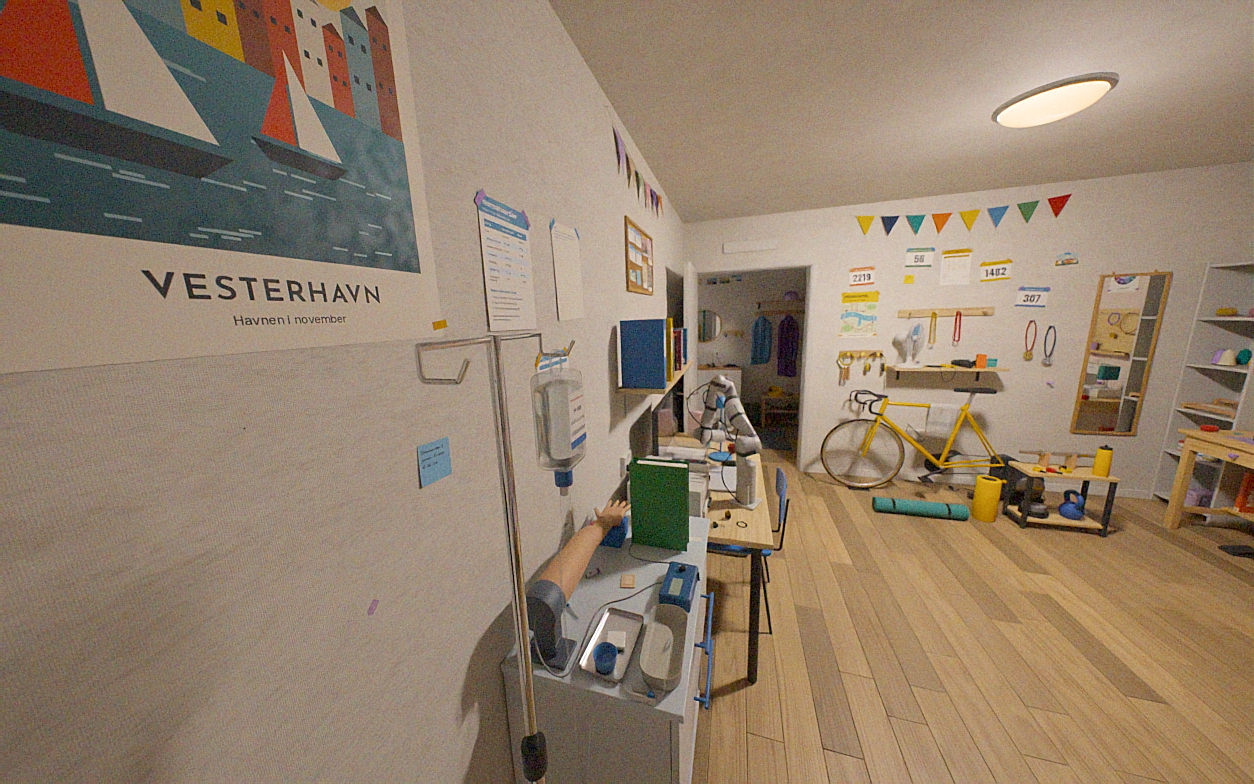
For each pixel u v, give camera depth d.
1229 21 1.270
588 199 1.404
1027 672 1.719
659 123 1.802
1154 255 2.867
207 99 0.395
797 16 1.176
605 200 1.583
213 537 0.408
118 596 0.345
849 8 1.152
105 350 0.335
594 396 1.507
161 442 0.369
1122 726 1.488
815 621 2.044
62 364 0.313
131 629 0.353
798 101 1.657
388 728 0.623
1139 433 3.088
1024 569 2.377
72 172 0.316
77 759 0.326
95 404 0.331
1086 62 1.461
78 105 0.319
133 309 0.350
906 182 2.810
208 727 0.407
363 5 0.556
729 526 1.664
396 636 0.635
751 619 1.658
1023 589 2.213
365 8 0.559
